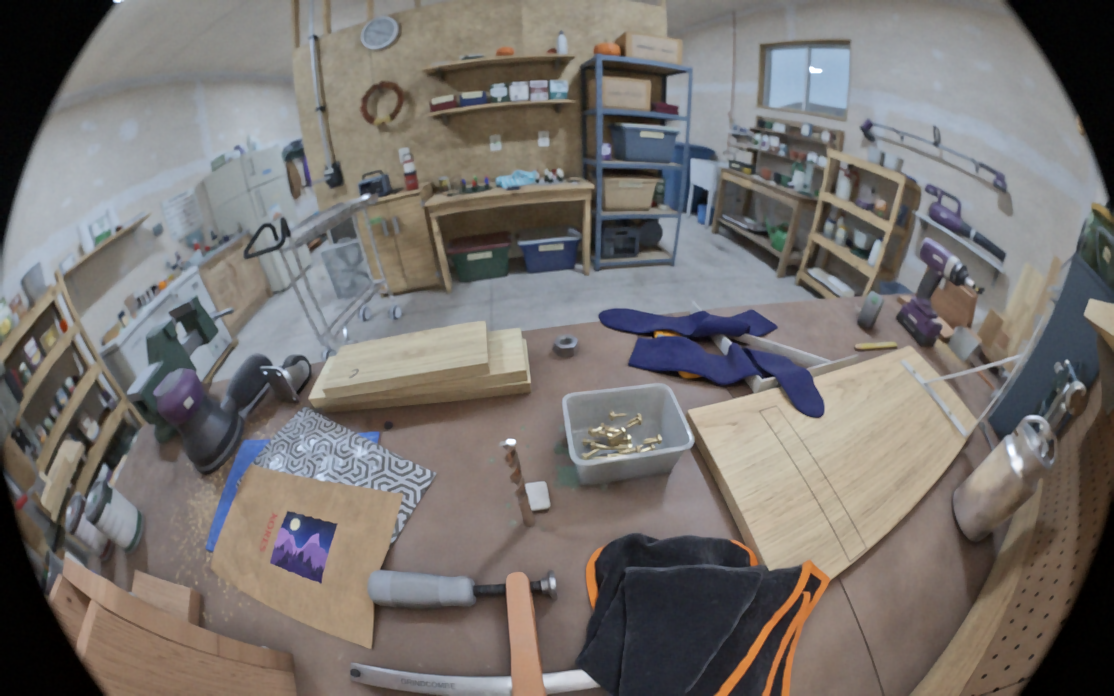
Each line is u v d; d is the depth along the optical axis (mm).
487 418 370
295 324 2301
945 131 754
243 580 174
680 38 3406
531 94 1938
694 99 3795
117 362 752
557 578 231
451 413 376
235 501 240
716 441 309
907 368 365
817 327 498
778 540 217
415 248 2290
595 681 148
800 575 170
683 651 146
